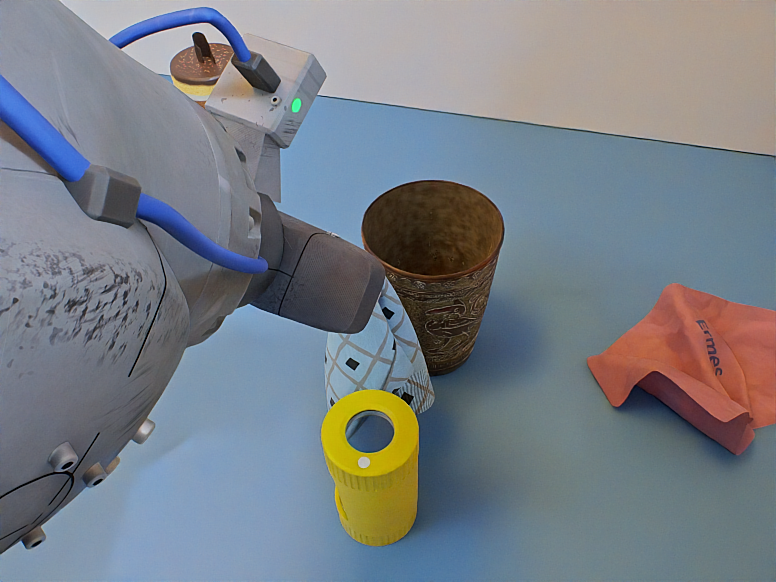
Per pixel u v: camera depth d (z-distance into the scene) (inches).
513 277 25.36
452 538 18.86
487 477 20.04
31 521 4.96
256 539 19.03
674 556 18.33
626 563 18.25
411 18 29.68
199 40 30.60
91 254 4.27
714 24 26.34
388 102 33.22
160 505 19.80
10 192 4.07
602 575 18.06
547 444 20.69
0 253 3.77
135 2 33.10
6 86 3.99
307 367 22.92
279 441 21.07
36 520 5.05
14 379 3.86
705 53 27.24
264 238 10.41
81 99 5.18
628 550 18.48
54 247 4.05
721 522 18.90
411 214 21.47
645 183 28.71
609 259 25.81
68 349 4.14
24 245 3.91
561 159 29.99
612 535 18.76
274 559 18.64
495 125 31.87
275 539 19.01
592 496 19.54
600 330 23.55
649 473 19.95
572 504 19.40
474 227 21.17
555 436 20.87
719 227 26.77
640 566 18.18
